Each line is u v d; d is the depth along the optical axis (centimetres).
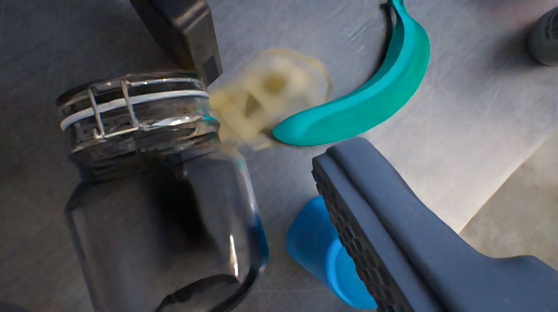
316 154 29.5
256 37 30.0
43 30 27.7
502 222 128.0
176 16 17.1
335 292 18.8
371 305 18.8
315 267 20.7
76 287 25.9
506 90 32.7
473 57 32.7
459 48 32.6
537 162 132.7
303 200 28.9
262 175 28.7
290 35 30.4
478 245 125.7
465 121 31.8
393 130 30.7
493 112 32.3
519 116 32.6
